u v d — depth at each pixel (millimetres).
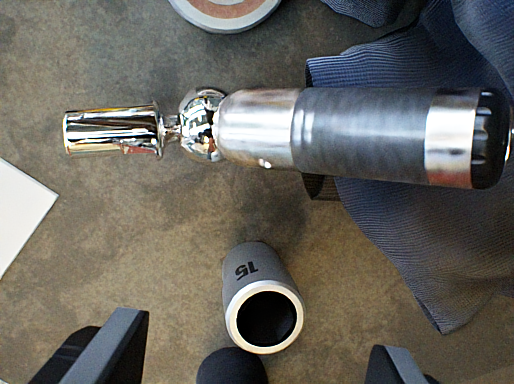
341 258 192
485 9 121
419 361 207
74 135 138
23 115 165
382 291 197
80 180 172
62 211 174
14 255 174
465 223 167
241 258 172
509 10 116
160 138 142
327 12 169
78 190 173
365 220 168
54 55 162
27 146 167
